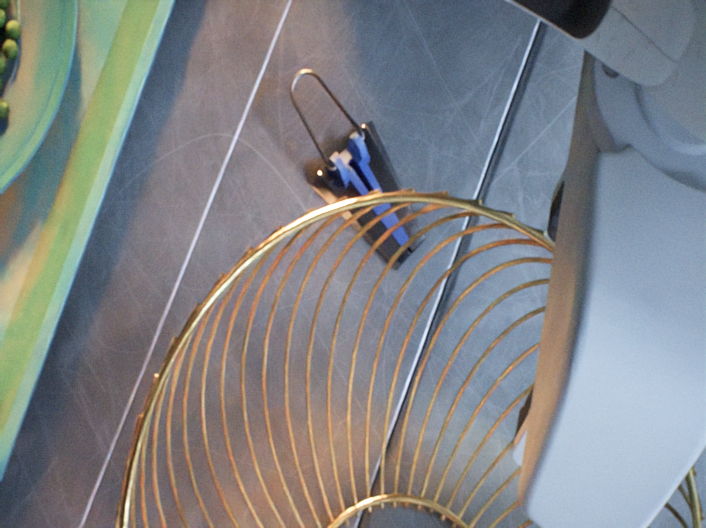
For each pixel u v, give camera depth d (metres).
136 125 0.977
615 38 0.545
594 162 0.574
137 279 0.957
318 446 0.937
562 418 0.559
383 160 0.968
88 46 0.983
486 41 0.990
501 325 0.952
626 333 0.550
